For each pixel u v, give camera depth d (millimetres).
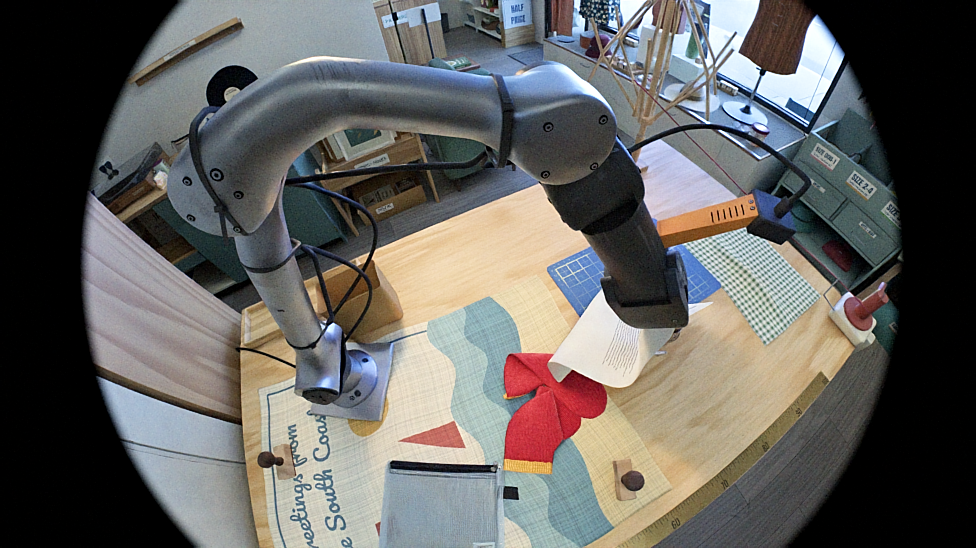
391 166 229
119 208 1143
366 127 167
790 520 835
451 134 182
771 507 889
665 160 804
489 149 224
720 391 451
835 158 1154
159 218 1427
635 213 247
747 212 241
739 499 942
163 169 1230
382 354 544
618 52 2437
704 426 424
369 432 475
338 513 400
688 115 1786
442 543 371
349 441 468
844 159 1110
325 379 399
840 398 1062
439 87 158
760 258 588
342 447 462
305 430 481
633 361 450
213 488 376
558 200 236
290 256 247
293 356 569
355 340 579
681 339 514
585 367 455
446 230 724
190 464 358
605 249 276
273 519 390
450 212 2042
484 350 544
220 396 505
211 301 595
